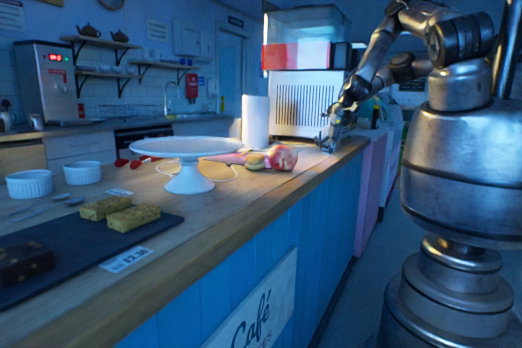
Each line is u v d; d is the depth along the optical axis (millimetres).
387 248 2414
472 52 710
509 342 850
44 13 2273
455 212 793
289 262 903
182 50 3409
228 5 4219
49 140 1876
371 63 963
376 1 3870
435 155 813
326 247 1354
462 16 715
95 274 413
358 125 2383
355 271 2086
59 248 460
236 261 642
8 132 1759
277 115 1616
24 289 363
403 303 1003
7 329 314
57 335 308
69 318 331
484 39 690
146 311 381
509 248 775
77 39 2354
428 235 1023
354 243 2100
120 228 514
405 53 1161
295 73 1525
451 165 781
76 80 2540
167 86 3449
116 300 362
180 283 433
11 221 571
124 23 2870
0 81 2089
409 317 939
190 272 451
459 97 746
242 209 661
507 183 713
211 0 3900
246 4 4154
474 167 745
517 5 761
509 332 887
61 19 2382
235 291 656
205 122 3210
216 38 4092
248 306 694
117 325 343
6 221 571
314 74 1483
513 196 718
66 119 2174
